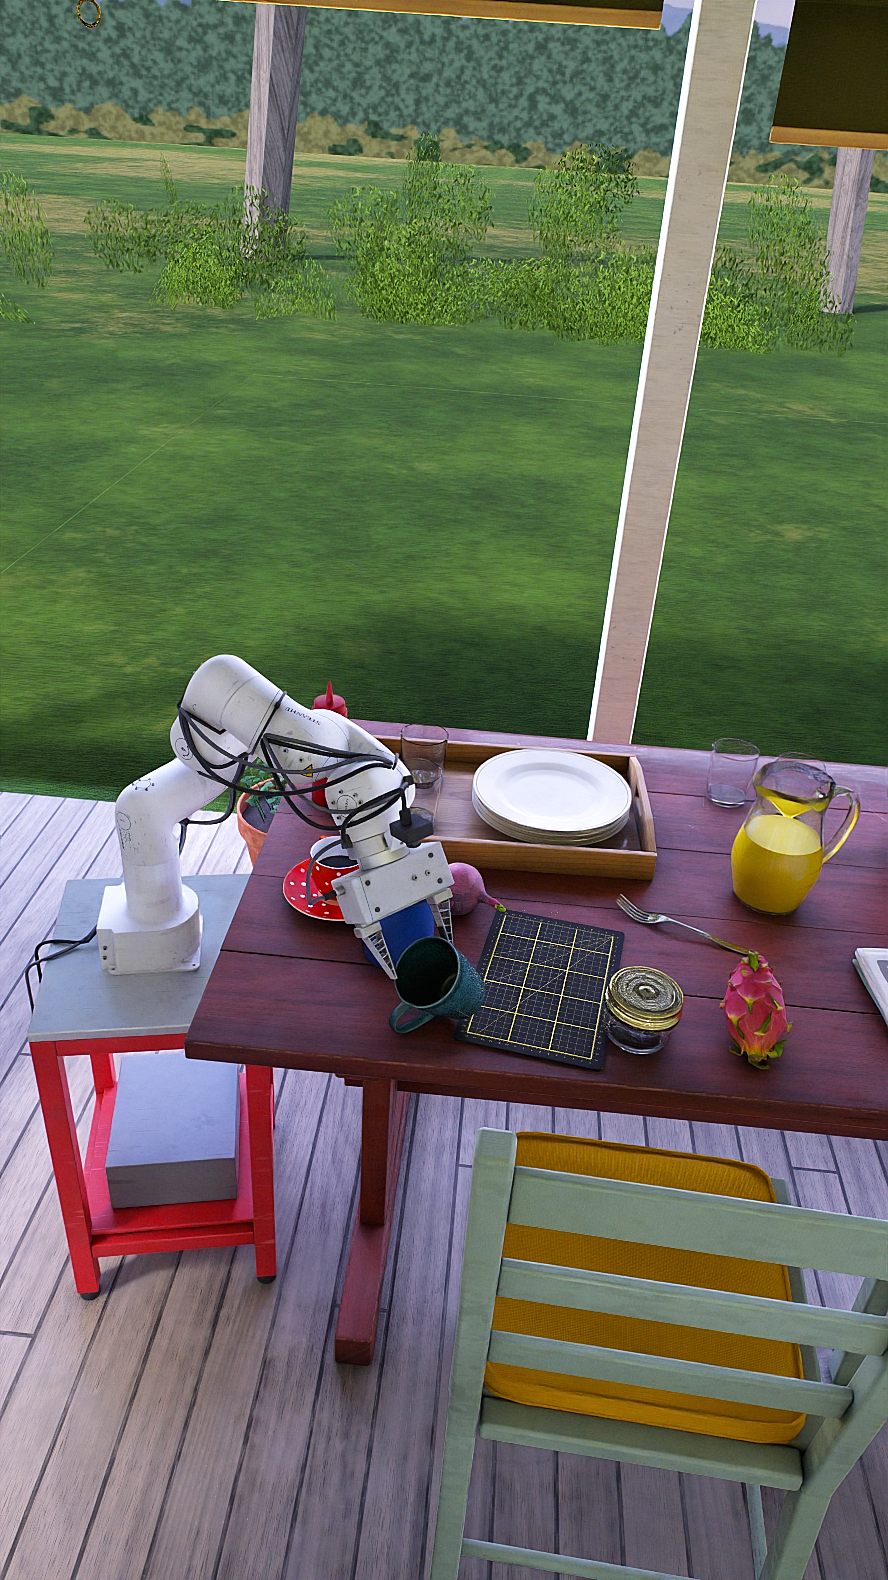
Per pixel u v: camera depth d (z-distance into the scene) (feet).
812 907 5.146
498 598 15.140
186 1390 5.447
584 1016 4.391
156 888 5.035
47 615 13.684
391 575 15.671
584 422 25.106
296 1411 5.390
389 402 25.696
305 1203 6.431
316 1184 6.551
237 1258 6.094
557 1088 4.128
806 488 21.221
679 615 14.997
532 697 12.502
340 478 19.859
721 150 6.659
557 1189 2.922
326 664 12.936
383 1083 5.481
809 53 6.349
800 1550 3.987
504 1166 2.832
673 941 4.861
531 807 5.497
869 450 24.368
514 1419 3.919
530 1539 4.962
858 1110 4.068
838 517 19.615
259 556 16.022
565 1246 4.401
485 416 25.024
